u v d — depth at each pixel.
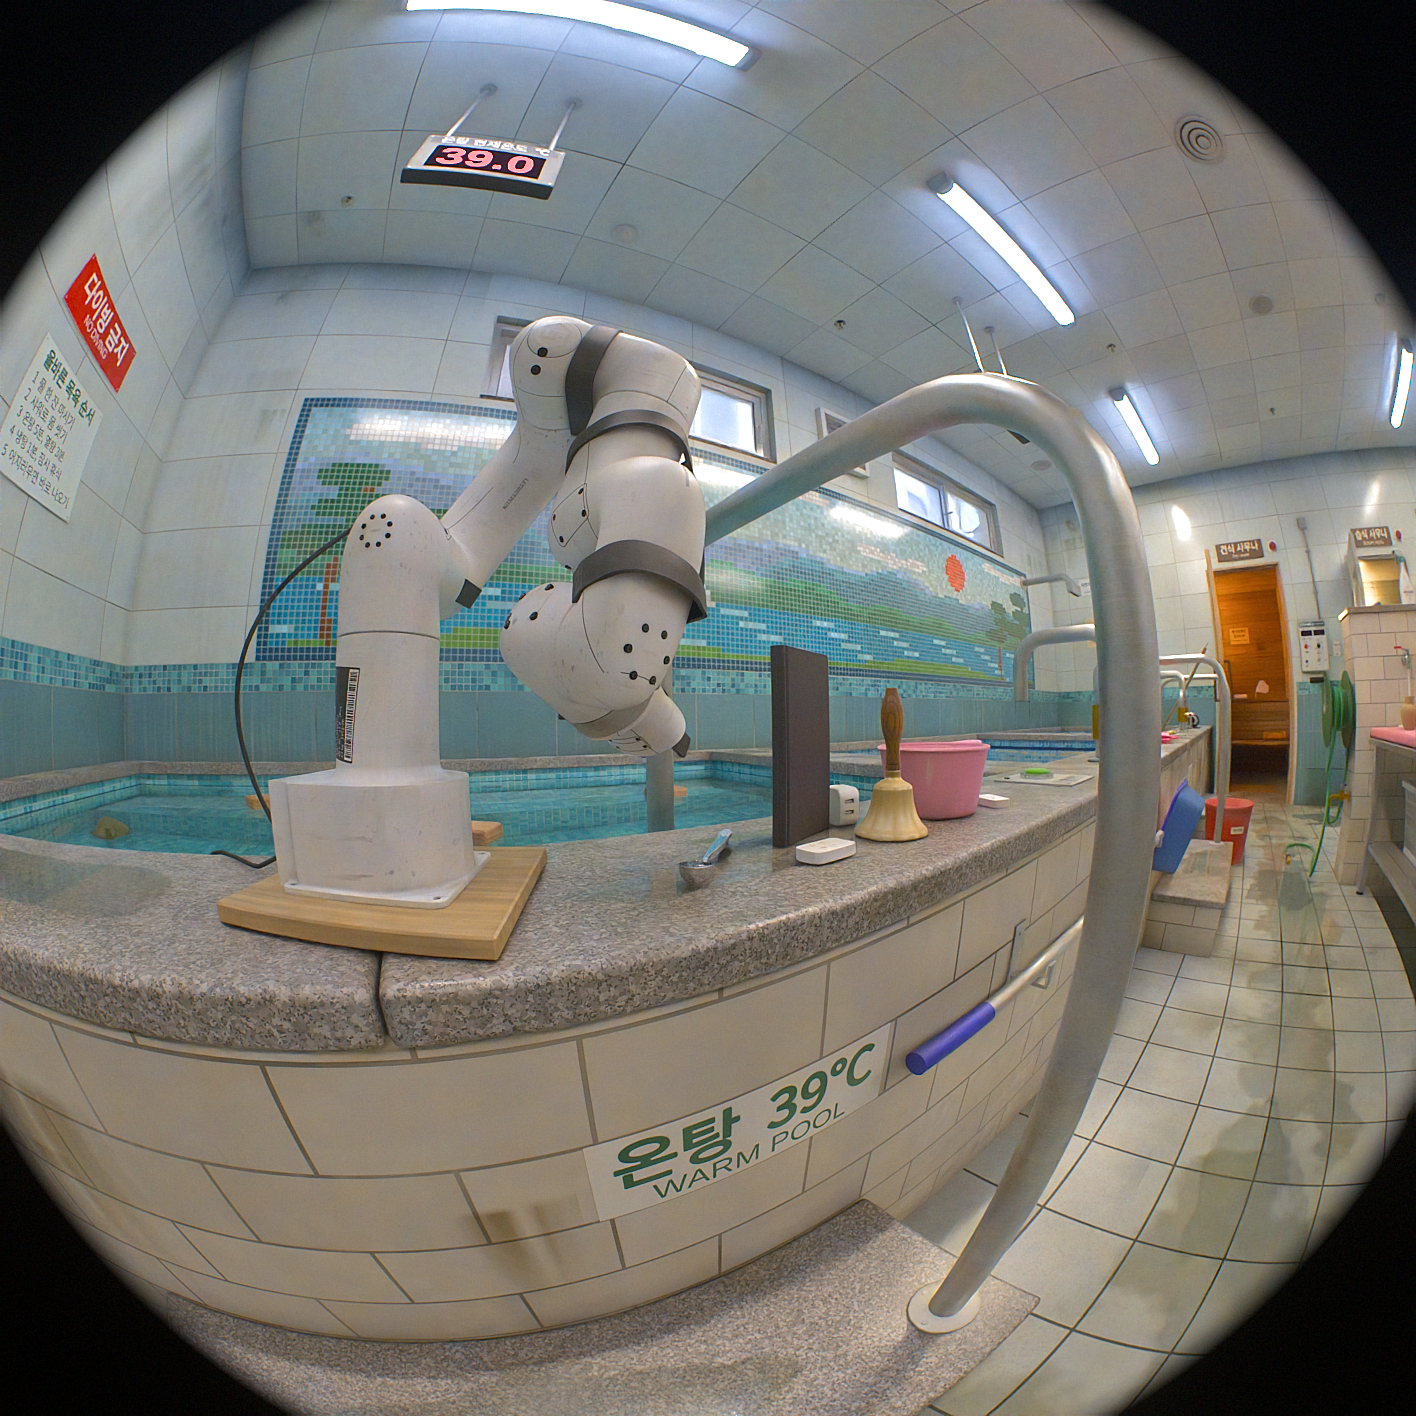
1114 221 0.884
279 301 1.130
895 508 2.921
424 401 1.557
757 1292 0.274
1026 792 0.728
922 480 3.289
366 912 0.245
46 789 0.434
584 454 0.327
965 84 0.519
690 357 2.181
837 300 1.961
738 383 2.389
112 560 0.796
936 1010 0.446
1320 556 1.686
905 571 2.927
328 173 0.710
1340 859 0.855
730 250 1.657
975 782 0.577
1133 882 0.192
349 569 0.284
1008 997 0.456
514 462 0.427
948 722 3.126
